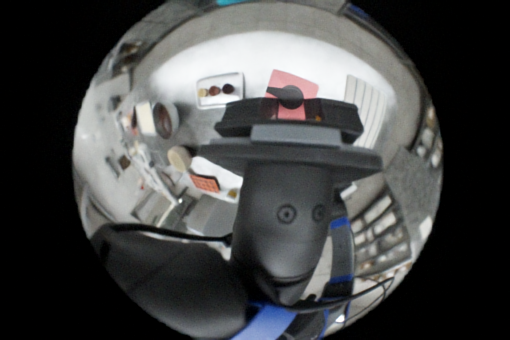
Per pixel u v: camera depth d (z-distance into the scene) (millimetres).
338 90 183
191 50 167
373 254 671
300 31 416
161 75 221
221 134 61
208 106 283
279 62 184
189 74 228
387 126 161
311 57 152
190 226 1428
